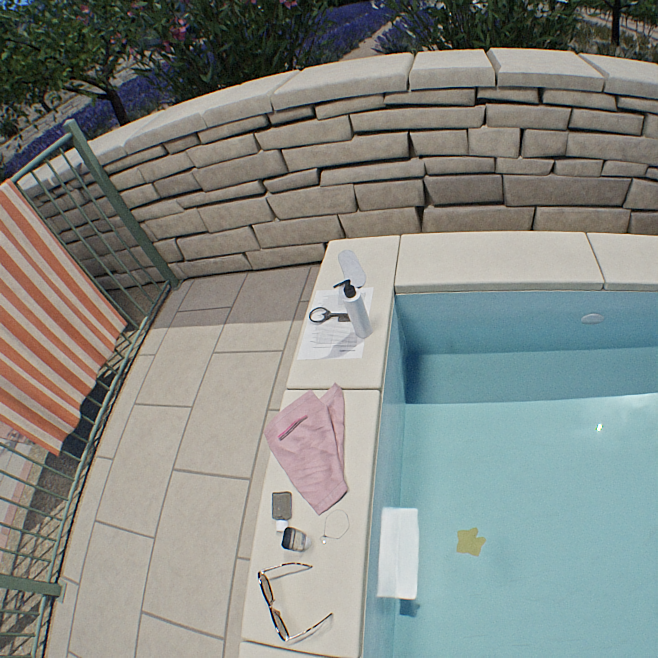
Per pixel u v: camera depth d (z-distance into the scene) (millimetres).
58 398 1112
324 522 687
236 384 1520
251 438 1364
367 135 1358
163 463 1308
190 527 1152
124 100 6530
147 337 1744
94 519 1150
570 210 1604
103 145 1275
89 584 982
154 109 6144
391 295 1040
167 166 1356
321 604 592
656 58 5363
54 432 1091
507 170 1455
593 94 1138
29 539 1061
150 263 1856
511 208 1627
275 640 548
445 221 1693
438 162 1440
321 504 704
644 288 1026
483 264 1083
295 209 1621
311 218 1678
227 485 1252
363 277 1082
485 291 1072
